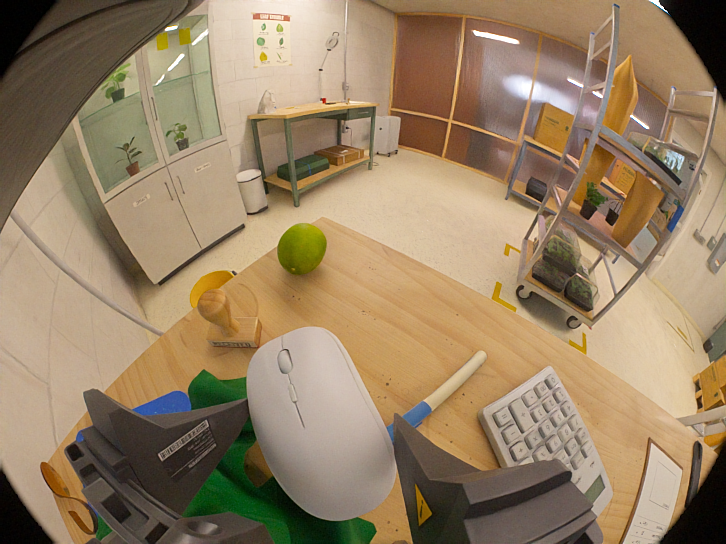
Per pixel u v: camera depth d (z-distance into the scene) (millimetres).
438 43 2054
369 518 103
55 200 350
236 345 195
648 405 100
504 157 4142
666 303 1186
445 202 2189
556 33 887
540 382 162
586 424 126
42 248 180
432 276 277
